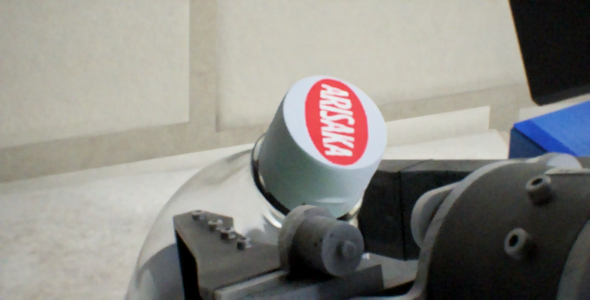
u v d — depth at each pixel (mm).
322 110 453
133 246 947
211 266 401
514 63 1074
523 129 630
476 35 1055
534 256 353
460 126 1079
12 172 996
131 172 1019
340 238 381
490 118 1090
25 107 976
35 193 1002
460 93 1073
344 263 382
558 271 345
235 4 991
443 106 1074
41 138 989
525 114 1095
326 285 385
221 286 383
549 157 407
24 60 963
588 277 340
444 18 1041
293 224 388
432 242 382
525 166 387
